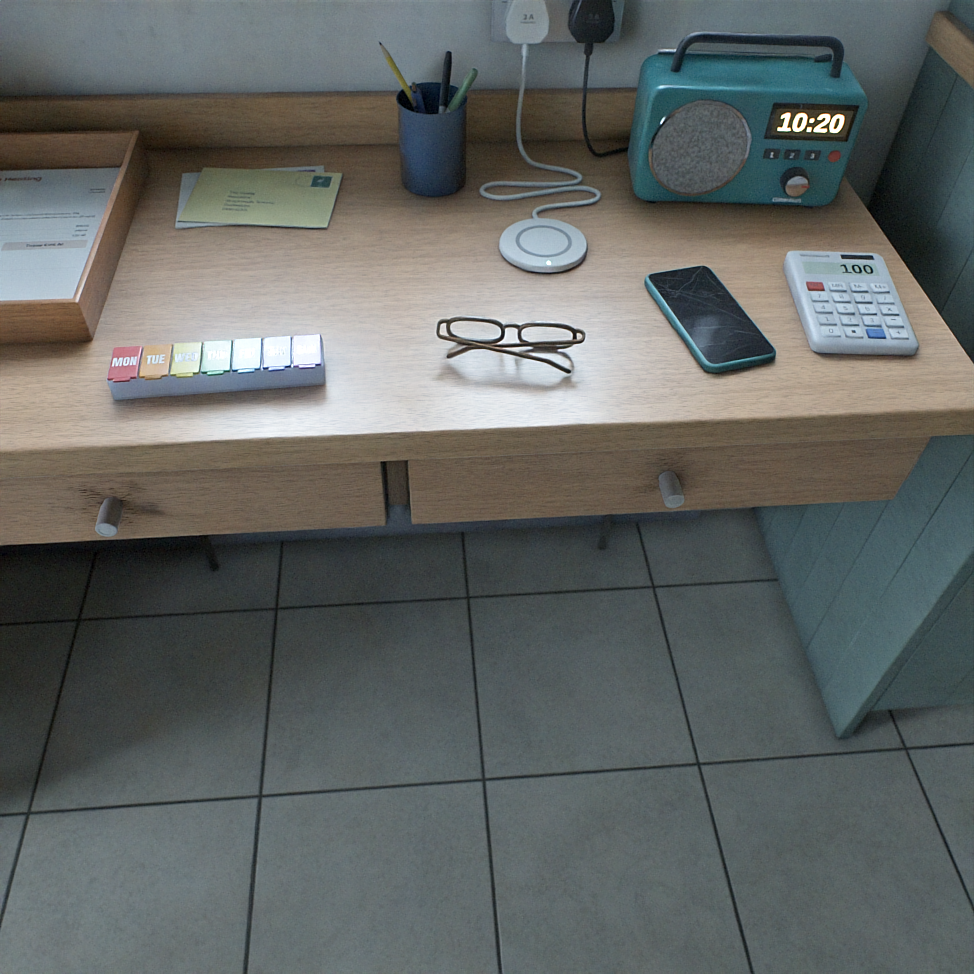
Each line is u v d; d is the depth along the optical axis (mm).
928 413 789
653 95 909
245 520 845
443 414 768
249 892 1221
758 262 934
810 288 874
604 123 1085
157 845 1260
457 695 1429
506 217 980
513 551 1626
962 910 1229
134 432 744
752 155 954
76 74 1005
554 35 996
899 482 888
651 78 925
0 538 833
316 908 1210
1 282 869
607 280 906
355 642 1490
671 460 833
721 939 1196
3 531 826
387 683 1440
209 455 750
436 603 1546
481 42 1018
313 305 866
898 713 1427
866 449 846
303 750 1360
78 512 816
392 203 993
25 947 1168
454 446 768
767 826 1300
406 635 1502
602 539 1612
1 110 1010
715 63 943
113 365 761
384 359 815
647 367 817
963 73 987
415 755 1359
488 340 828
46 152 1003
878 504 1234
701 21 1021
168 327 838
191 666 1452
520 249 922
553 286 897
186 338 828
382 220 970
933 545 1106
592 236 959
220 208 971
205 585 1559
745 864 1263
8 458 732
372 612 1531
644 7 1004
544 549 1631
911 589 1161
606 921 1208
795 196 972
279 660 1463
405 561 1605
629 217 986
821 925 1211
